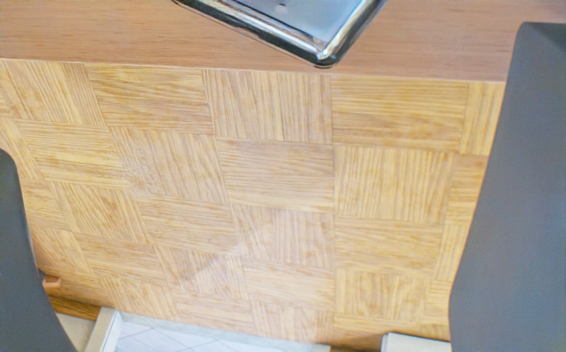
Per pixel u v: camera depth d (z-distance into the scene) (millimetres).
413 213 1686
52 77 1810
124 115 1817
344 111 1522
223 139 1744
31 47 346
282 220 1908
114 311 2753
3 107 1990
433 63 263
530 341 79
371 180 1654
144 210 2123
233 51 299
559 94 74
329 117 1553
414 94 1409
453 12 243
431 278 1863
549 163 76
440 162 1522
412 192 1631
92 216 2264
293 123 1611
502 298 88
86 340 2705
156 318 2692
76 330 2752
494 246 94
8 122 2037
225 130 1717
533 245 79
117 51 326
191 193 1967
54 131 1985
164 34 307
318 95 1517
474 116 1387
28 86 1875
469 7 239
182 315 2591
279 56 292
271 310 2322
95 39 325
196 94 1660
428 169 1553
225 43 298
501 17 236
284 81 1525
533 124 82
